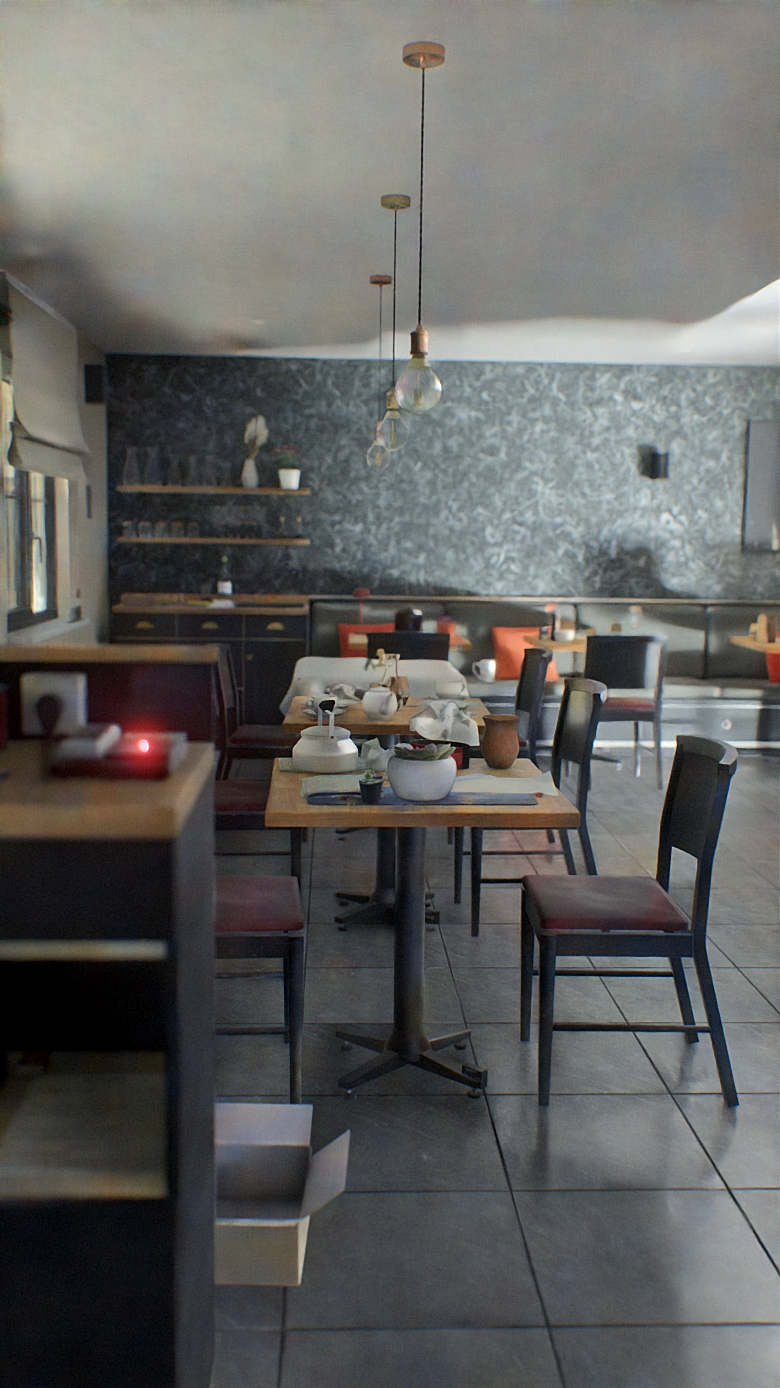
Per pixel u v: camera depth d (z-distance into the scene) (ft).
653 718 23.349
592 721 14.427
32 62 10.352
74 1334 5.064
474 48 9.930
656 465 27.430
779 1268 8.039
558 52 9.989
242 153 12.753
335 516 27.736
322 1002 12.506
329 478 27.636
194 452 27.460
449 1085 10.654
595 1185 9.040
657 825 20.434
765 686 26.748
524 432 27.684
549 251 16.937
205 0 9.102
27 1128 5.592
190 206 14.851
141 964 6.410
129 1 9.137
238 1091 10.485
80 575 24.654
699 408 27.770
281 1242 7.759
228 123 11.826
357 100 11.154
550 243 16.476
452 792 10.143
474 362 27.469
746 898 16.335
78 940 4.878
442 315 21.955
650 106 11.207
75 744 5.289
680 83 10.632
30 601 21.123
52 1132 5.558
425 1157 9.414
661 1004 12.575
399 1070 10.940
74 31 9.698
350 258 17.528
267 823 9.440
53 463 21.095
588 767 14.488
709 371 27.686
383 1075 10.834
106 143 12.485
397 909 10.690
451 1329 7.377
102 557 26.998
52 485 23.145
